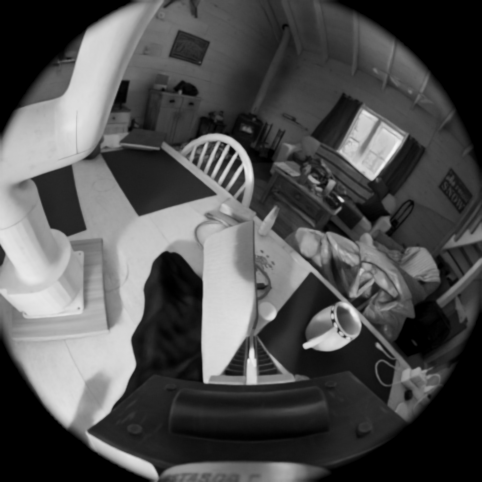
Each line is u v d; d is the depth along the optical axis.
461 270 1.382
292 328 0.362
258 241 0.535
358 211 2.460
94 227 0.355
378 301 0.440
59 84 0.992
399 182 2.350
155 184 0.550
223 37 1.916
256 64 2.765
